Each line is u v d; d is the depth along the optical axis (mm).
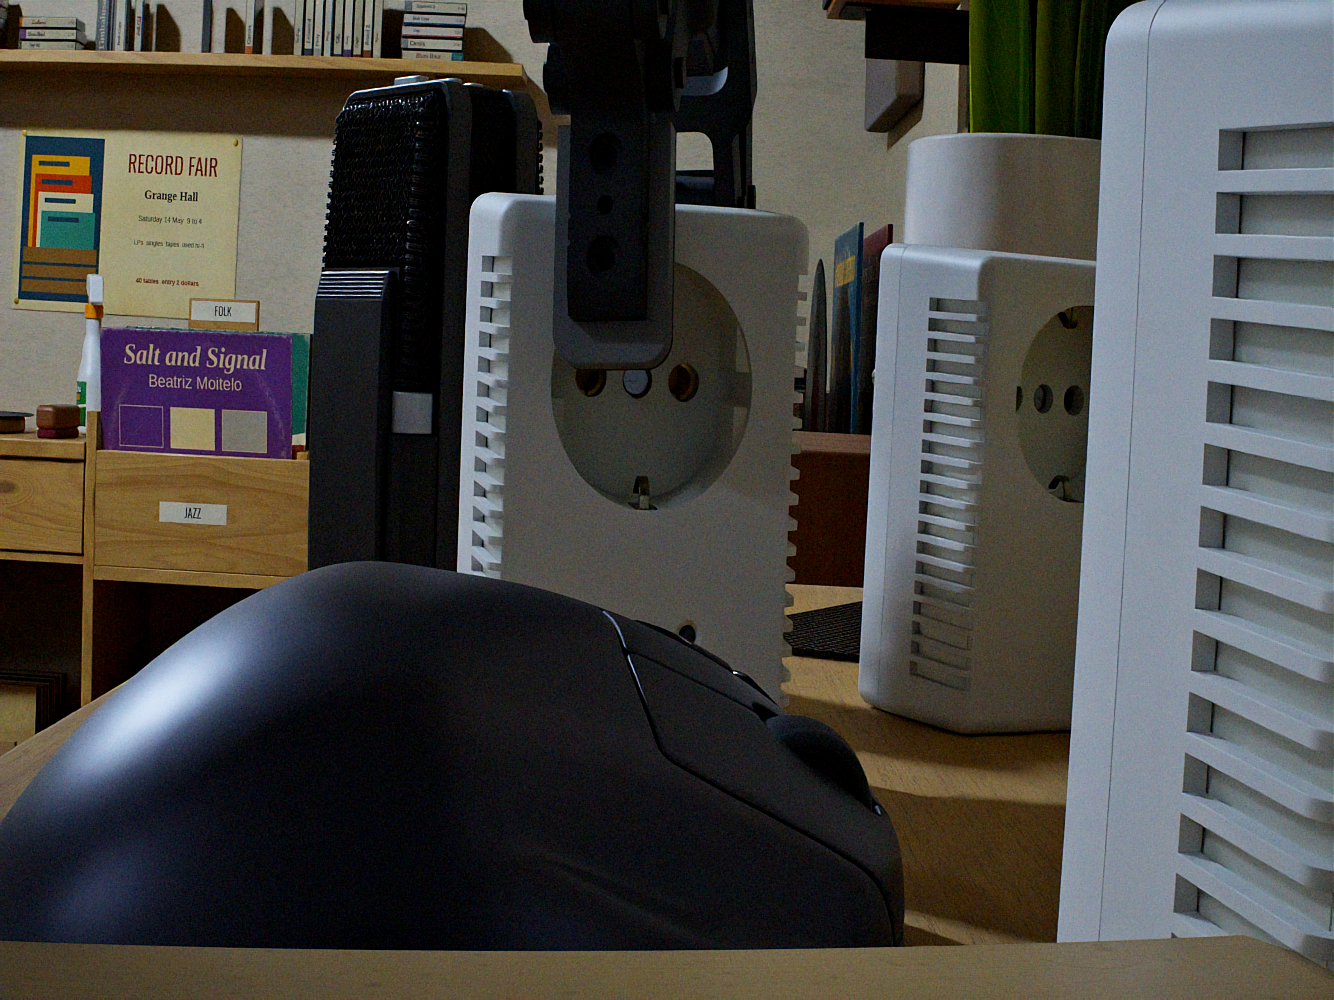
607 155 400
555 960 117
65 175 3701
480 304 424
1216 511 167
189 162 3701
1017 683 513
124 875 247
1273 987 116
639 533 411
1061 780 458
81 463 3304
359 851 246
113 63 3567
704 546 413
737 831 276
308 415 3456
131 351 3290
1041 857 381
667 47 394
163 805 250
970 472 509
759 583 416
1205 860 167
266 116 3701
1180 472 171
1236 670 165
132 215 3704
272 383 3299
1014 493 508
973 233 1091
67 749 267
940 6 2593
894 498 535
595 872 260
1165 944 125
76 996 104
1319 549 153
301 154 3704
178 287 3709
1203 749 165
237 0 3693
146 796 251
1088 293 513
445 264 581
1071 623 518
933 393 519
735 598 415
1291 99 153
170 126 3701
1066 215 1076
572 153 394
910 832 398
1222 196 165
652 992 112
